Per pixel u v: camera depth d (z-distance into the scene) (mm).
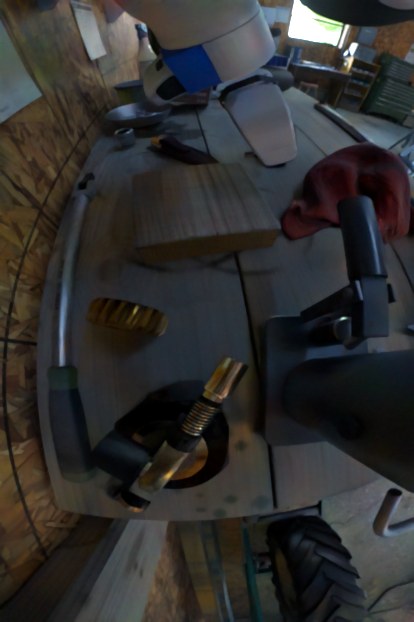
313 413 103
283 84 421
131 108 347
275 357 165
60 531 121
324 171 213
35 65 126
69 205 259
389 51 1234
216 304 204
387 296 106
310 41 1427
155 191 208
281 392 155
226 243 204
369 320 104
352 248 111
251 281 213
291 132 144
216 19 54
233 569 551
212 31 63
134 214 197
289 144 160
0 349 159
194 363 185
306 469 147
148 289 210
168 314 201
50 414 145
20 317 194
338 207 120
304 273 216
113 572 94
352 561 501
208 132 330
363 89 2056
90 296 208
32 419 173
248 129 147
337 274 216
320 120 383
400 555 451
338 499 718
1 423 133
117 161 296
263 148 168
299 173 280
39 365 182
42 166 218
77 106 265
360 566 468
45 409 166
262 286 211
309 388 117
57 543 105
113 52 346
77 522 152
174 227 189
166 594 189
